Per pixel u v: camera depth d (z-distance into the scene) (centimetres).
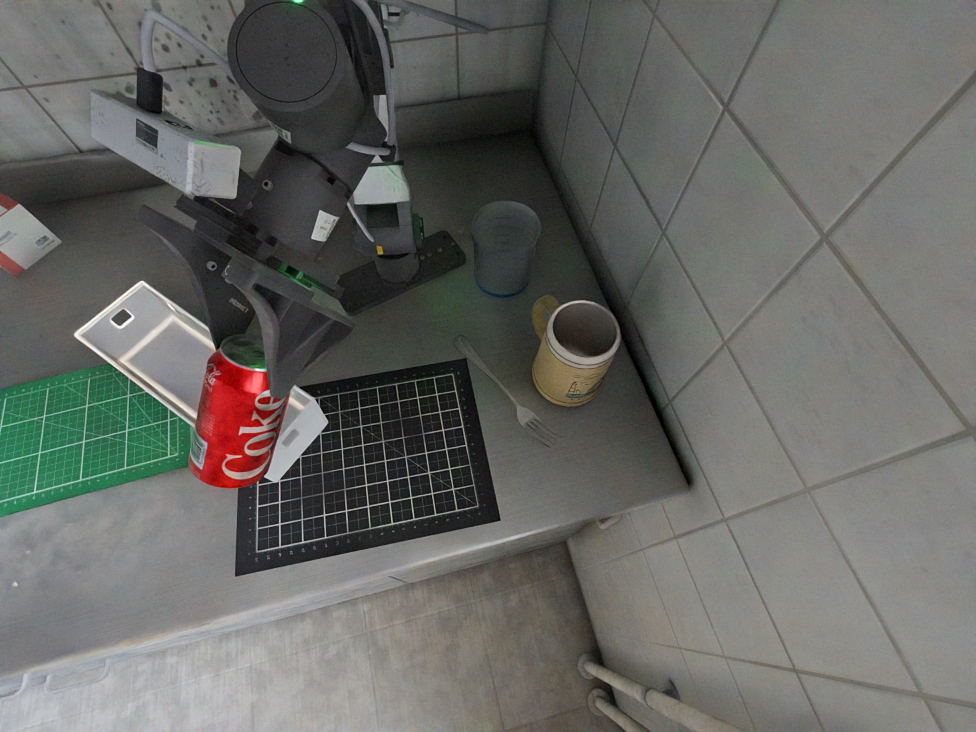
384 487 56.3
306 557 52.6
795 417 39.8
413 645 124.7
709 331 48.9
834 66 30.2
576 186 74.8
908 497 31.4
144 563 52.2
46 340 65.0
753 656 53.7
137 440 58.4
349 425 59.8
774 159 36.3
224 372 33.4
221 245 26.5
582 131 68.4
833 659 41.4
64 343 64.8
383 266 65.5
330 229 32.5
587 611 129.0
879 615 35.7
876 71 27.8
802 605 43.9
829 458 37.2
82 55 62.1
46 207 76.3
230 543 53.3
